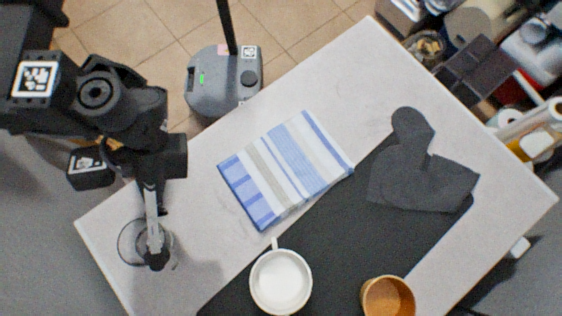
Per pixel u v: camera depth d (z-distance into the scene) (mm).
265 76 1487
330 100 704
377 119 692
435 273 603
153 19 1574
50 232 587
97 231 620
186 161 397
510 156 670
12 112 253
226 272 600
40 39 296
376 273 598
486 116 1439
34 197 617
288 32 1558
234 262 605
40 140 817
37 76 250
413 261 604
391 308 573
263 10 1594
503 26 1207
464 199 639
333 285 591
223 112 1258
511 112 1117
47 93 246
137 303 583
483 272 604
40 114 254
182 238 617
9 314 392
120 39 1539
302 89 711
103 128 292
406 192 634
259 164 647
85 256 638
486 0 1179
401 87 715
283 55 1520
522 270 680
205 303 581
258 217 609
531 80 1197
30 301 435
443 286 596
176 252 610
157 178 392
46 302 461
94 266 642
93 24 1563
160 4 1600
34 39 289
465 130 687
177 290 590
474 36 1255
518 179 656
